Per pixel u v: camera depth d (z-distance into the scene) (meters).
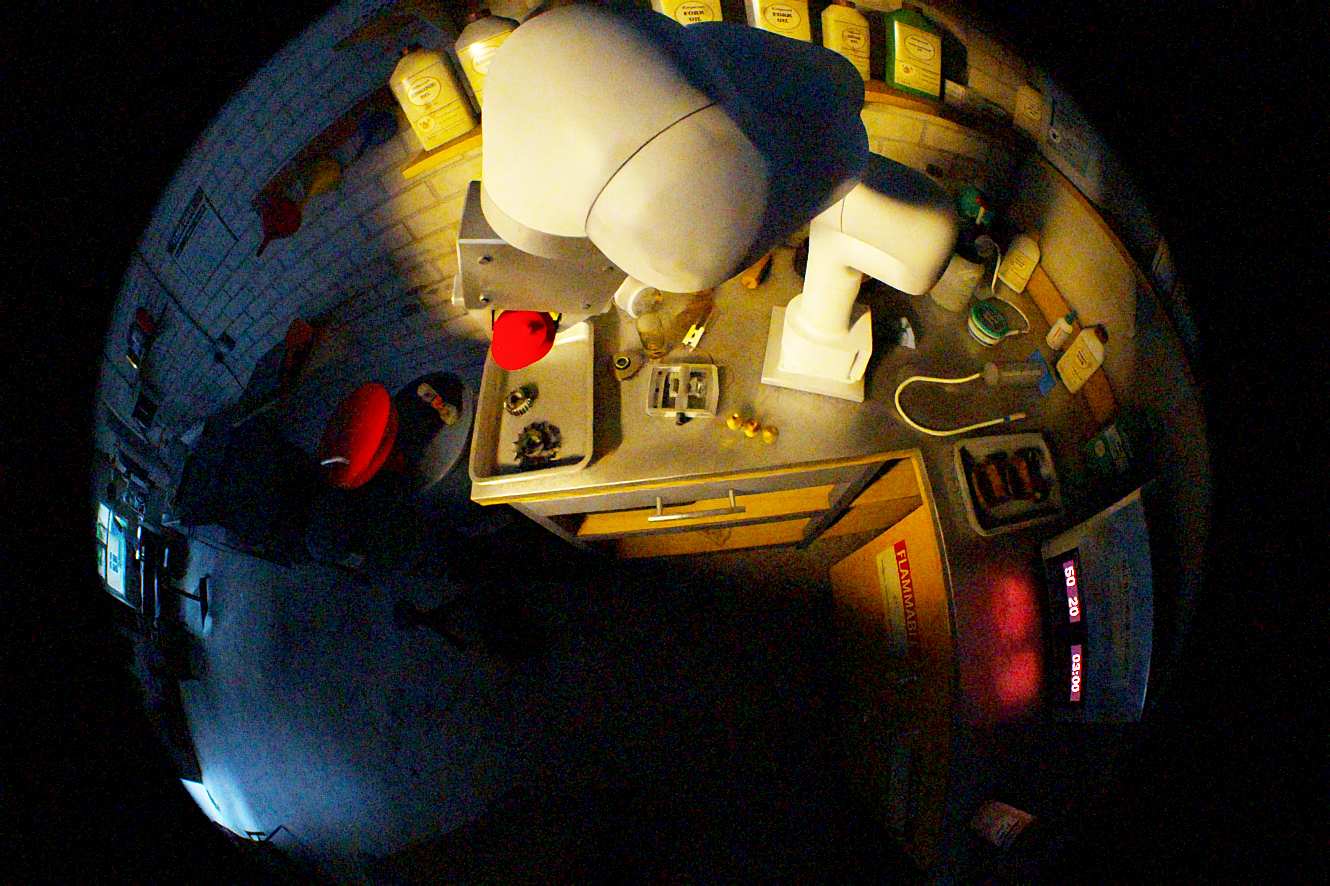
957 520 0.495
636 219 0.095
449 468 0.872
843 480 0.690
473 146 0.426
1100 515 0.280
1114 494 0.409
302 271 0.731
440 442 0.923
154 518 1.690
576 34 0.058
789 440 0.594
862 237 0.246
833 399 0.608
